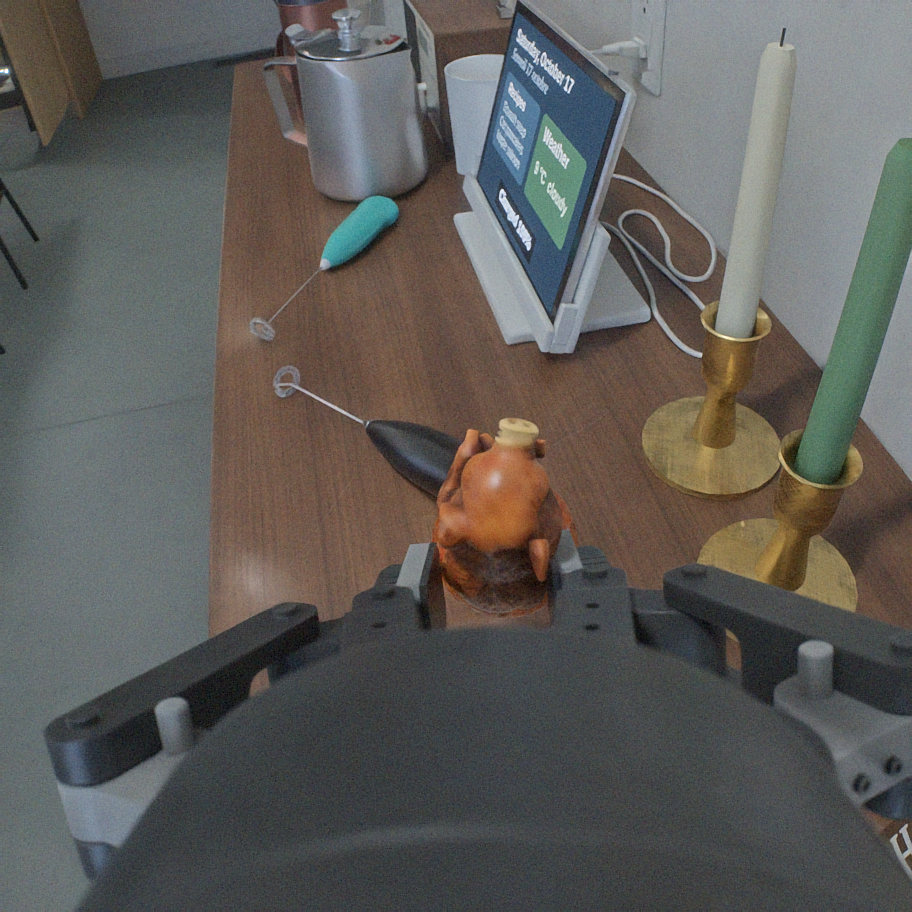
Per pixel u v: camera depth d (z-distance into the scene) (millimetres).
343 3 802
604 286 618
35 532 1609
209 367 1976
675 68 681
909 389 461
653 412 528
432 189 787
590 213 497
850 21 434
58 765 104
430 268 677
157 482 1692
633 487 481
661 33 683
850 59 444
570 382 556
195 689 121
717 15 585
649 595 153
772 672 121
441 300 640
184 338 2078
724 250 672
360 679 58
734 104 596
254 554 464
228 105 3389
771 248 593
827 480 346
